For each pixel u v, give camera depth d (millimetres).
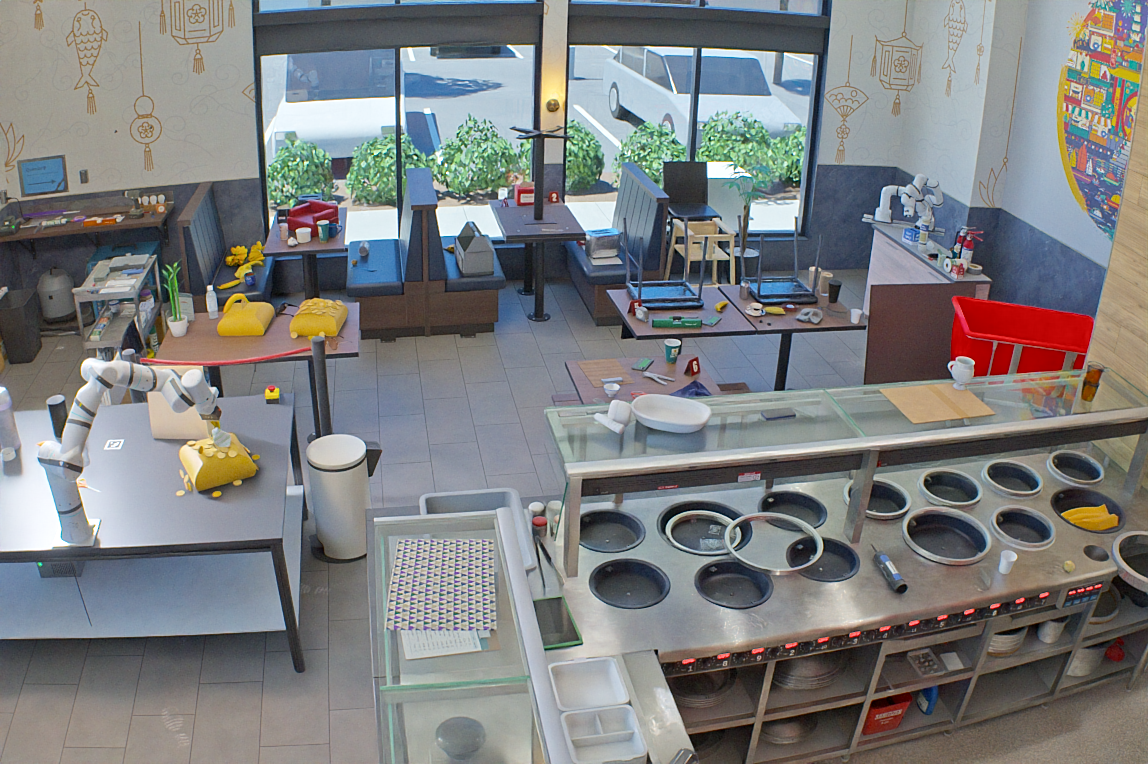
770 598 3397
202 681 3983
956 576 3510
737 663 3269
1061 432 3773
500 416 6339
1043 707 3954
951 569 3551
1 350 6623
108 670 3962
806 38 8156
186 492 3997
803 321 6009
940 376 6782
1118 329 4253
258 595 4217
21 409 6113
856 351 7488
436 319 7380
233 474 4075
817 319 5993
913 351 6672
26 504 3803
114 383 3542
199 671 4039
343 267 8194
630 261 7776
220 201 7682
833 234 9041
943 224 8144
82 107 7031
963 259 6756
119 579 4216
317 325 5516
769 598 3397
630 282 6360
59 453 3416
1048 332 6137
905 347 6648
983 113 7350
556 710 2293
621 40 7856
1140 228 4020
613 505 3914
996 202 7759
